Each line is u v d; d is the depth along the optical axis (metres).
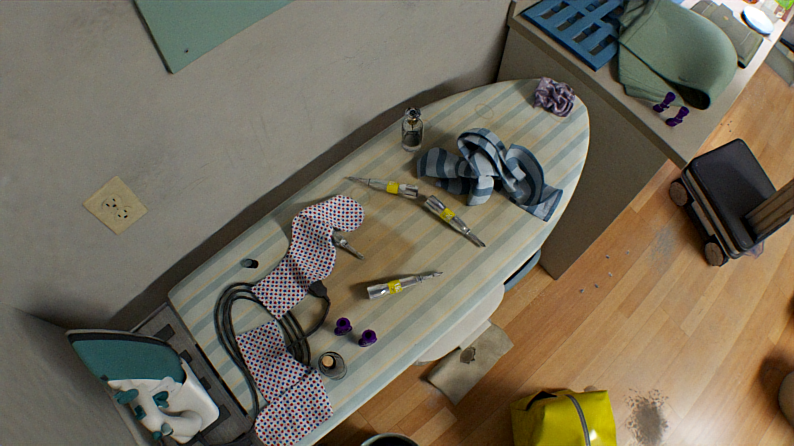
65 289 0.694
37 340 0.630
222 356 0.773
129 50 0.496
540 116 0.974
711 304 1.708
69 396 0.615
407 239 0.861
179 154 0.696
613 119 1.028
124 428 0.717
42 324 0.682
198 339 0.789
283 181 0.970
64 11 0.393
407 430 1.547
